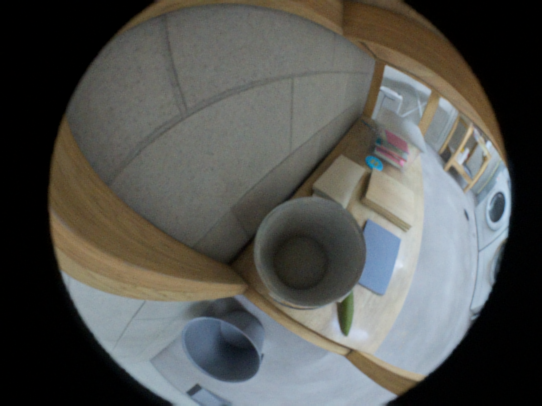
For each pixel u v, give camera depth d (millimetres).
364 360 147
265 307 337
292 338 399
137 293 57
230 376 160
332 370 268
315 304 191
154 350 192
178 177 153
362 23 85
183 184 165
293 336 405
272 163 324
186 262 147
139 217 108
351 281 209
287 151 350
